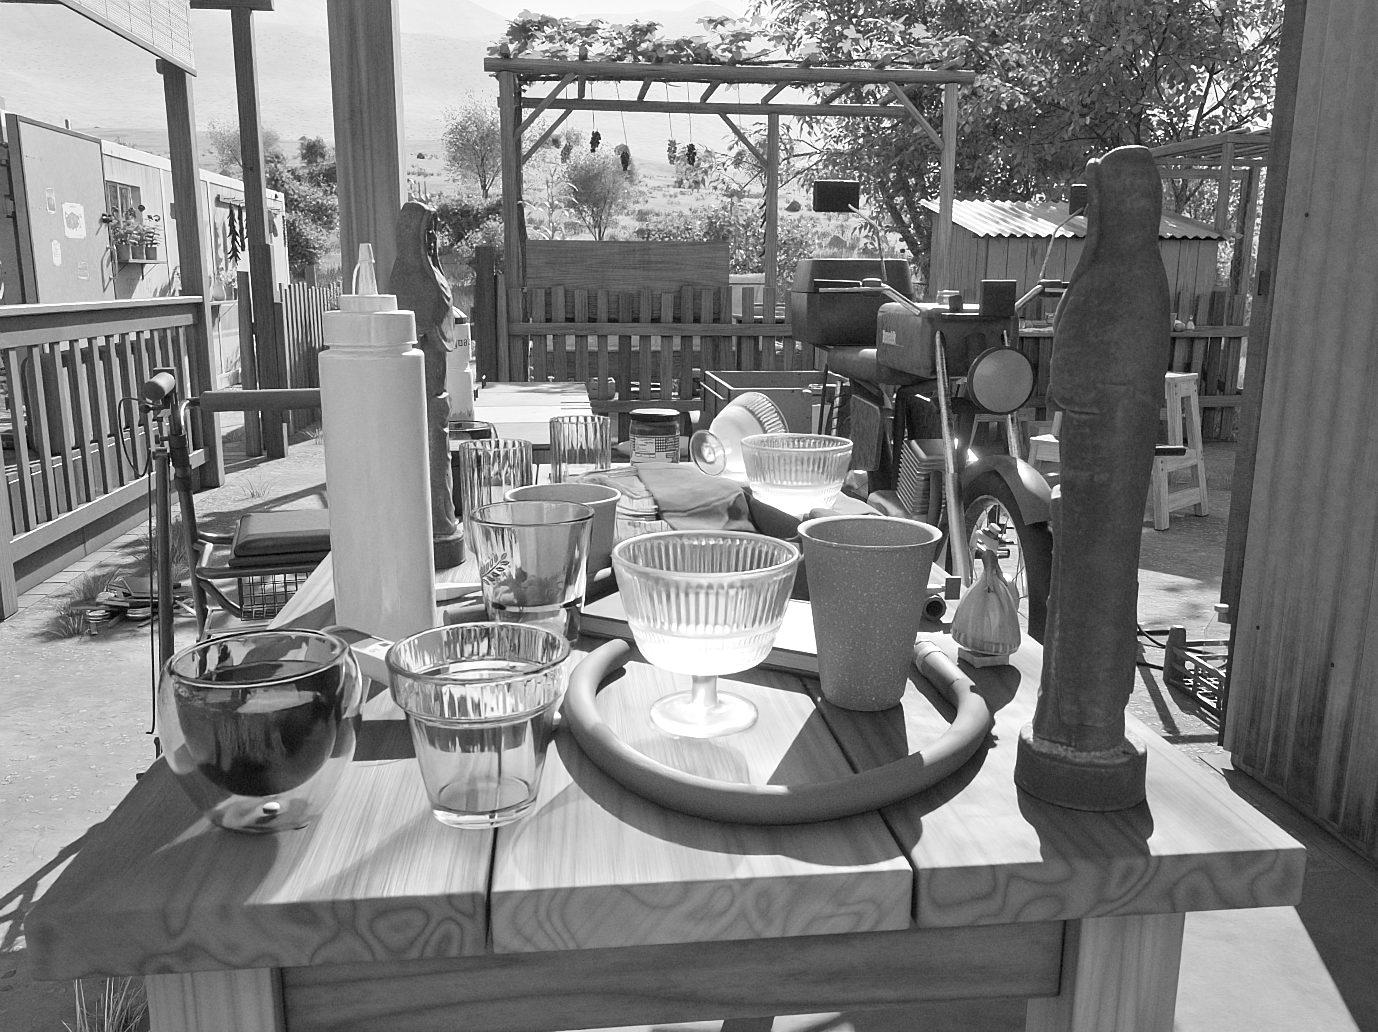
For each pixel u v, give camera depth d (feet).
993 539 2.396
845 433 12.946
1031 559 7.714
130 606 11.013
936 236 25.240
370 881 1.558
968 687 2.146
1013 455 8.826
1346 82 6.699
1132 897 1.649
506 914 1.540
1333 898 6.258
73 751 8.099
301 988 1.724
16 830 6.946
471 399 4.649
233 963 1.510
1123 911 1.652
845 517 2.300
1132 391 1.638
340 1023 1.744
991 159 35.475
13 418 11.682
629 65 20.916
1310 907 6.166
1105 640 1.717
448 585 2.913
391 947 1.531
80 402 13.238
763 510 3.392
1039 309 22.727
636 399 22.487
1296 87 7.092
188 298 16.786
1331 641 6.925
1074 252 22.565
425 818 1.740
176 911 1.488
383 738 2.039
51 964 1.481
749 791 1.710
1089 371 1.651
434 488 3.188
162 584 6.620
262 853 1.631
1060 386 1.677
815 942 1.810
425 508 2.410
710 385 17.281
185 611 11.476
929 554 2.105
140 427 15.464
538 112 20.944
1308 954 5.736
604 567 3.064
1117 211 1.660
